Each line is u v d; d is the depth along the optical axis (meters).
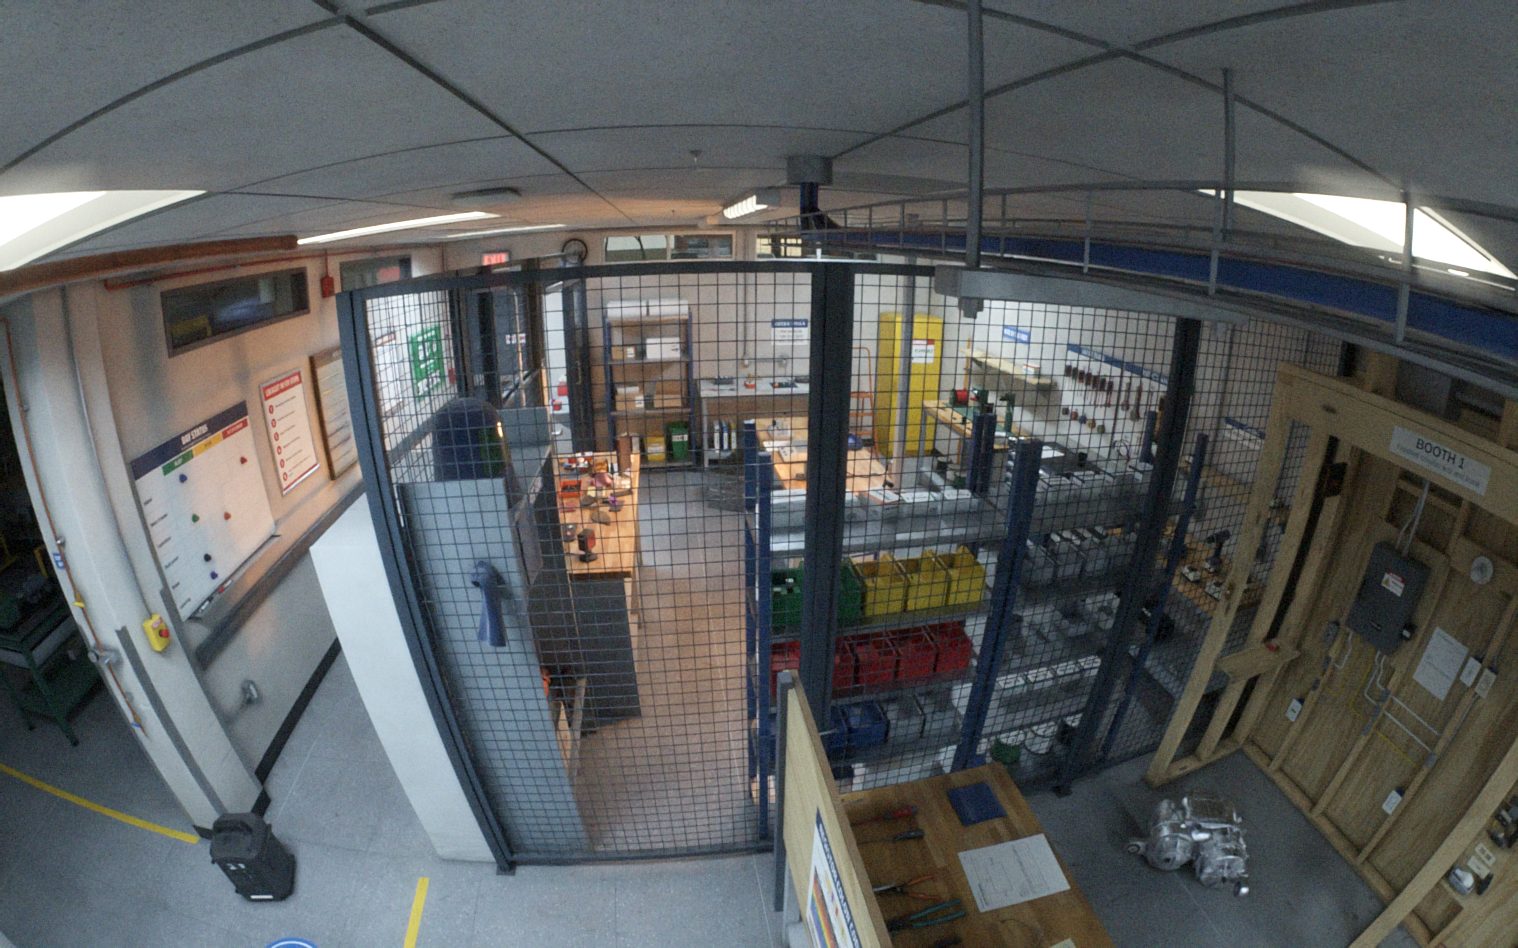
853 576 2.157
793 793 1.340
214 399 2.336
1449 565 1.515
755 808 2.530
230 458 2.470
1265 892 1.779
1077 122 0.686
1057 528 2.098
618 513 3.557
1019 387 5.419
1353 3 0.180
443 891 2.032
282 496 2.998
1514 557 1.197
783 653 2.439
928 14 0.396
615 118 0.816
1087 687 2.637
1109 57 0.422
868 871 1.468
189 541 2.078
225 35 0.245
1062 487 2.245
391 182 1.143
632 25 0.430
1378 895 1.470
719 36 0.473
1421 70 0.201
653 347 6.412
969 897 1.355
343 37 0.327
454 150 0.908
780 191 2.122
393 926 1.797
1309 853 1.880
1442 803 1.332
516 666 1.959
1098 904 1.989
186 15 0.194
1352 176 0.532
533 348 3.865
